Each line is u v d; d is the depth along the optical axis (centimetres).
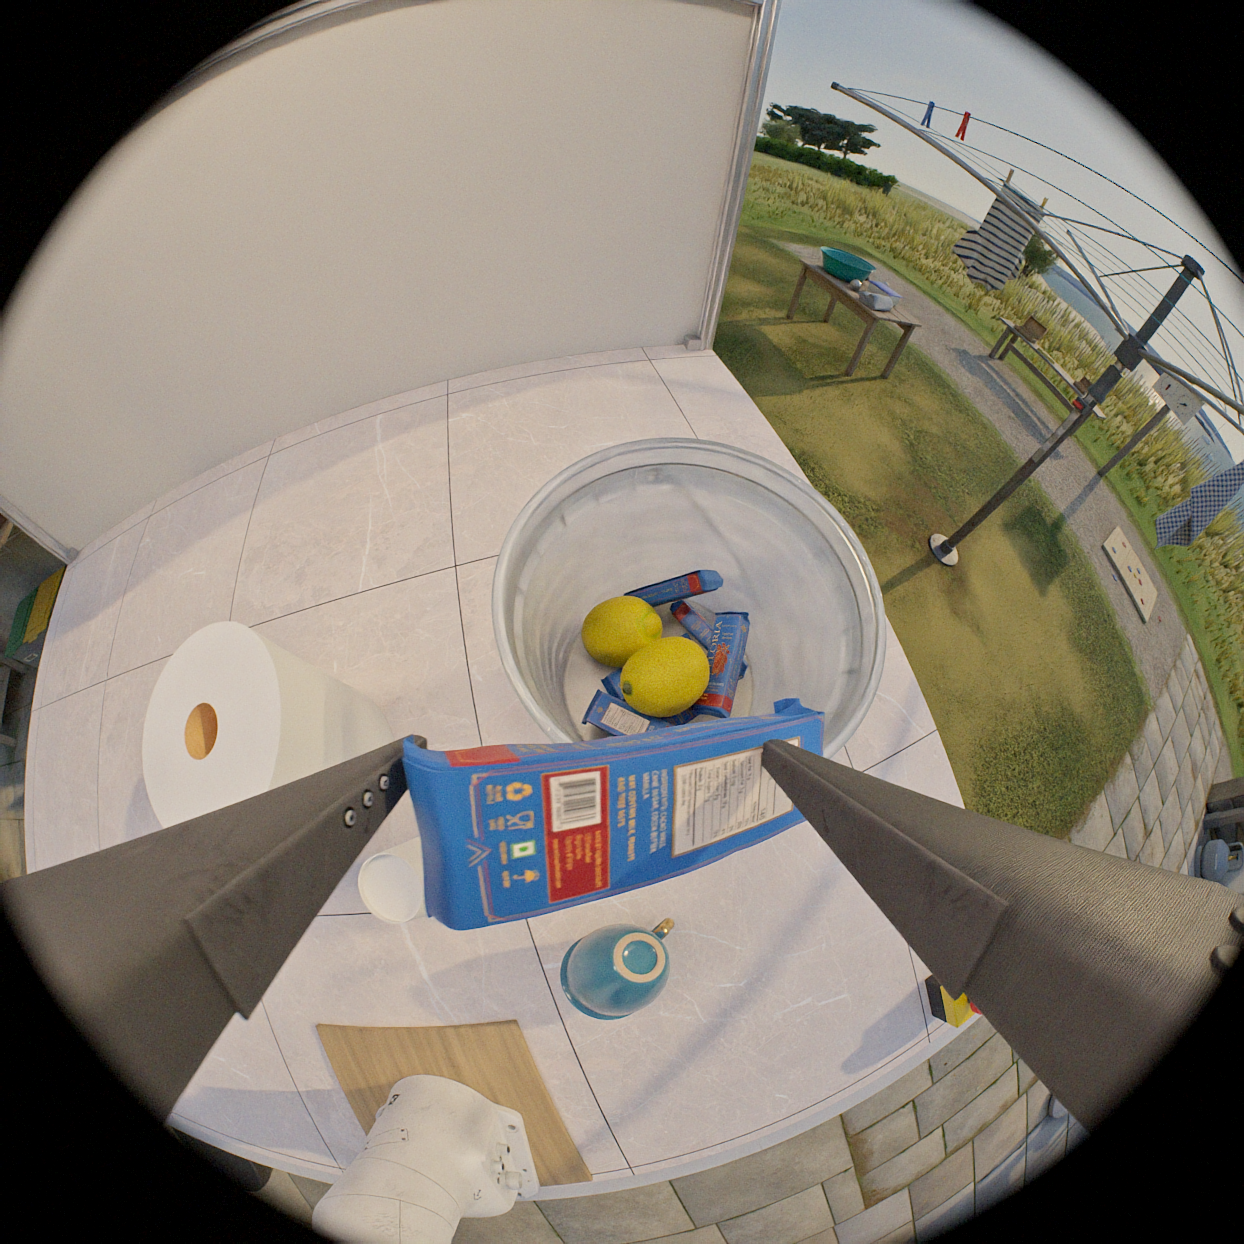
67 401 25.9
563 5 16.1
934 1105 58.3
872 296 174.1
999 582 158.7
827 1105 24.2
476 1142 17.3
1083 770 117.6
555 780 7.1
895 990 31.3
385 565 52.1
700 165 43.9
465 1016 29.4
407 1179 9.8
